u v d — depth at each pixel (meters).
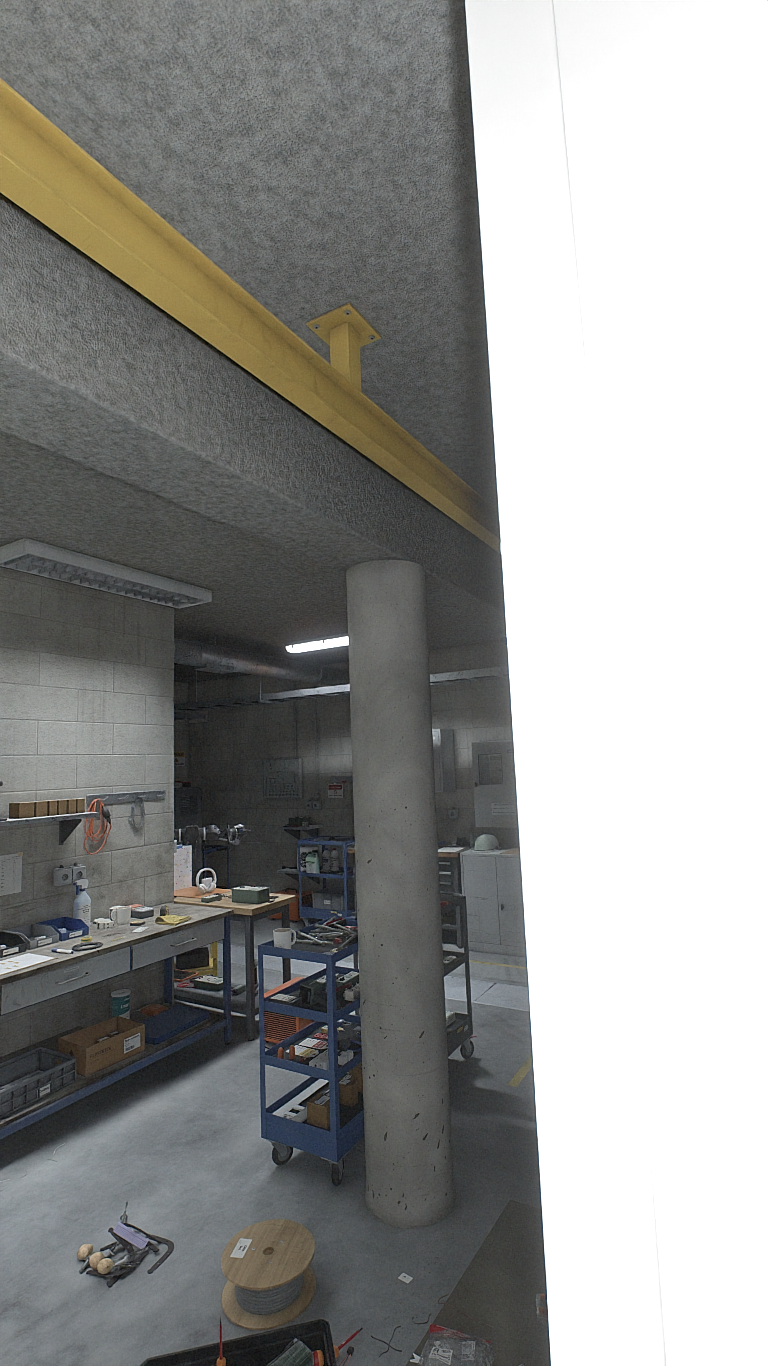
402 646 2.603
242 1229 2.353
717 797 0.325
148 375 1.571
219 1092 3.375
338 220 1.400
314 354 1.562
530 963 0.365
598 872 0.351
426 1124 2.386
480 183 0.426
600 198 0.383
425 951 2.475
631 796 0.345
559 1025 0.354
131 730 4.260
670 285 0.358
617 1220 0.330
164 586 3.912
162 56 1.059
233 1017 4.401
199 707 7.100
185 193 1.318
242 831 5.172
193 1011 3.982
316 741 7.506
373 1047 2.451
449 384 2.032
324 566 3.838
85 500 2.781
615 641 0.357
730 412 0.337
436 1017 2.472
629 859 0.343
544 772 0.370
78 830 3.866
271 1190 2.568
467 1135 2.899
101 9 0.988
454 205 1.373
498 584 3.613
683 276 0.355
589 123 0.391
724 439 0.337
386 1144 2.383
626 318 0.369
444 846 6.359
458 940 5.841
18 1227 2.399
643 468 0.357
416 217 1.400
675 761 0.336
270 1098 3.295
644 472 0.357
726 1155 0.309
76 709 3.932
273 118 1.171
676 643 0.341
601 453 0.370
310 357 1.573
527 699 0.379
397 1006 2.425
